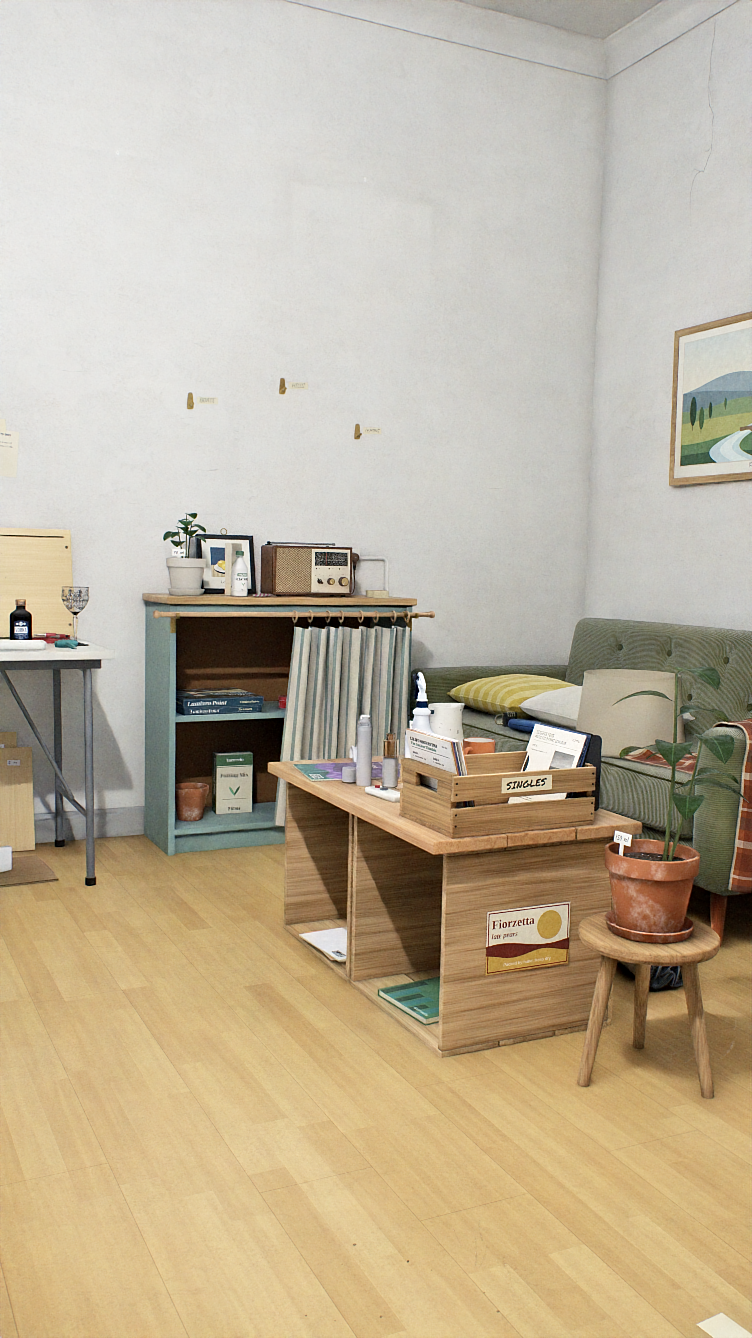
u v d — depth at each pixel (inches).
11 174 145.65
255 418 162.29
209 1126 78.78
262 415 162.69
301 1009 99.41
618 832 87.36
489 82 173.29
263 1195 70.48
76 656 130.40
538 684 162.33
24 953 111.84
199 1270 63.05
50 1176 72.16
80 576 153.81
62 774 155.20
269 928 120.86
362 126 165.23
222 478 161.01
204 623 160.75
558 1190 71.82
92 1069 87.08
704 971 111.19
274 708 157.99
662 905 84.24
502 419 179.61
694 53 164.14
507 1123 80.15
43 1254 64.23
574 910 94.77
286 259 162.14
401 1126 79.36
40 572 149.24
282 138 160.32
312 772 113.35
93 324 151.58
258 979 106.23
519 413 180.83
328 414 166.99
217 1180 72.05
